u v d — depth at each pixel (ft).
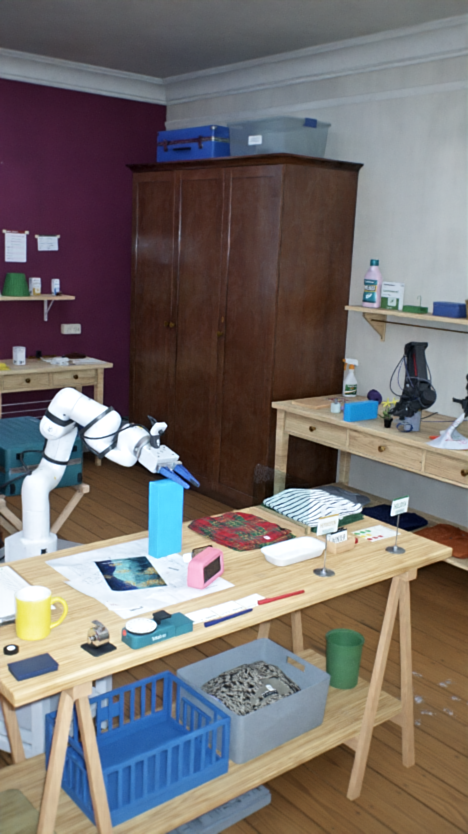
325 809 7.905
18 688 5.230
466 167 13.680
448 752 8.888
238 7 13.049
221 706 7.482
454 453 11.889
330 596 6.963
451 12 12.794
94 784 5.915
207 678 8.320
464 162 13.700
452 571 13.889
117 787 6.564
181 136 17.102
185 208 16.641
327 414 14.054
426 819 7.830
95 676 5.530
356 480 16.366
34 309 18.845
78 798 6.795
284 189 14.414
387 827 7.716
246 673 8.012
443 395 14.515
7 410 18.904
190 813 6.805
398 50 14.347
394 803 8.035
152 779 7.169
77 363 18.389
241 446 16.017
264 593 6.804
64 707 5.613
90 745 5.822
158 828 6.616
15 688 5.228
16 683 5.287
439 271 14.312
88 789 7.003
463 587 13.251
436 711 9.665
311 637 11.340
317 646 11.095
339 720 8.230
